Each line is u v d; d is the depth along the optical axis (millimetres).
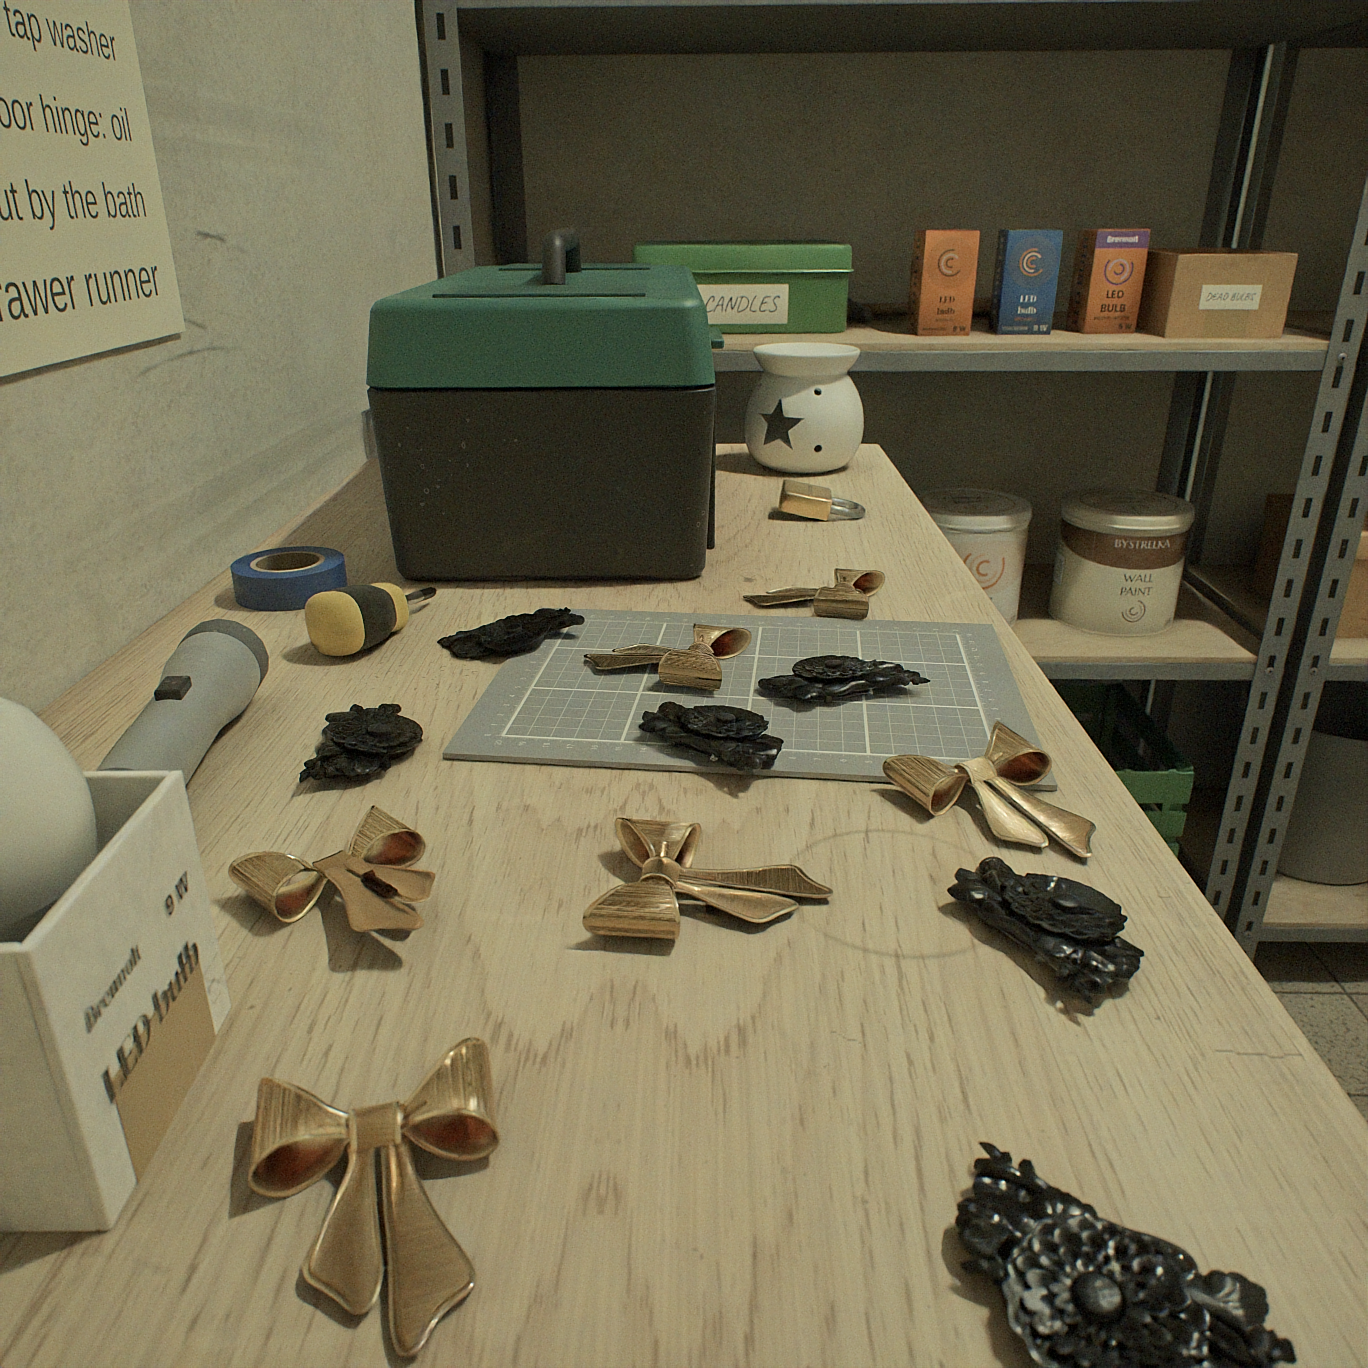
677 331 594
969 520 1395
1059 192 1542
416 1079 283
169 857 271
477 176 1449
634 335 595
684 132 1524
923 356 1252
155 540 603
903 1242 238
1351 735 1733
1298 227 1551
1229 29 1291
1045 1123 268
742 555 703
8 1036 219
